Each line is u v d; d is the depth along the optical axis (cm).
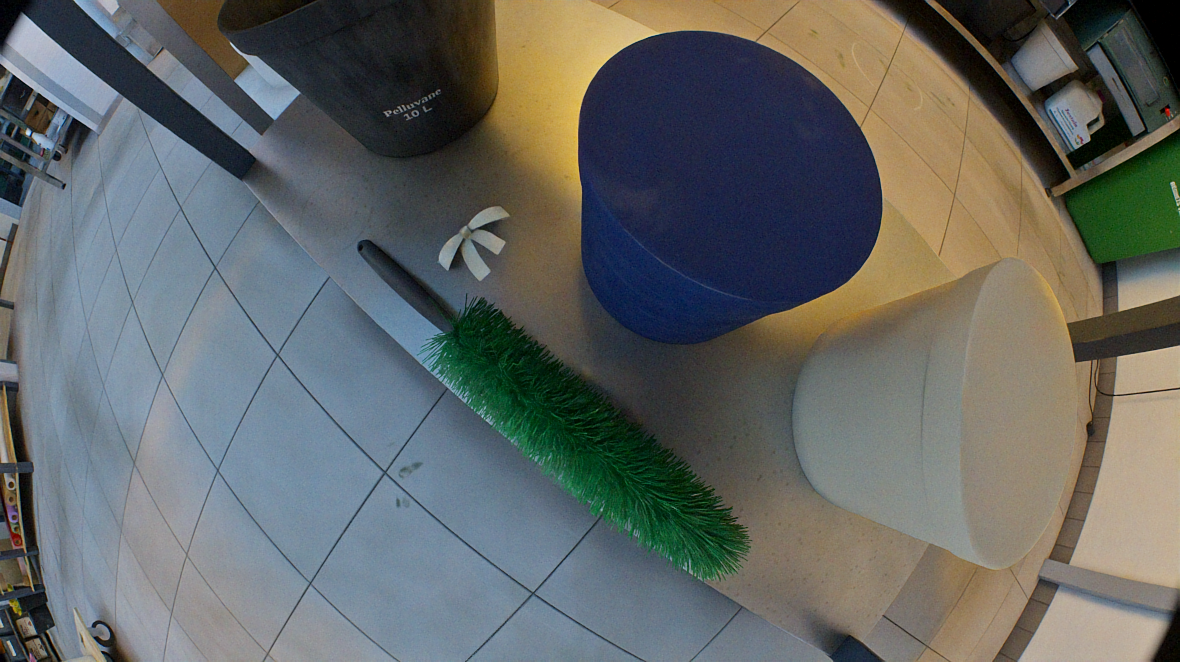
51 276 62.9
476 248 40.3
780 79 21.1
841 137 20.7
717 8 68.3
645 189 20.0
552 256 40.2
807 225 19.9
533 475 57.2
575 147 41.7
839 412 29.8
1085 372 58.5
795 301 19.4
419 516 56.4
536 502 56.8
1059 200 65.8
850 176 20.3
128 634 47.9
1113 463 39.0
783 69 21.3
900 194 63.1
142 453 56.4
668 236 19.7
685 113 20.6
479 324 35.2
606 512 31.1
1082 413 57.0
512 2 45.0
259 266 61.1
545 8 44.7
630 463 31.3
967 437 16.0
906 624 52.7
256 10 20.9
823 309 39.7
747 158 20.3
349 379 58.8
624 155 20.3
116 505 54.2
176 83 70.0
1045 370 16.4
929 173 64.0
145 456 56.3
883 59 68.1
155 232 62.7
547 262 40.1
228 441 57.3
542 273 40.0
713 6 68.3
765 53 21.4
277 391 58.4
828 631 35.3
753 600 36.1
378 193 41.2
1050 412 16.0
